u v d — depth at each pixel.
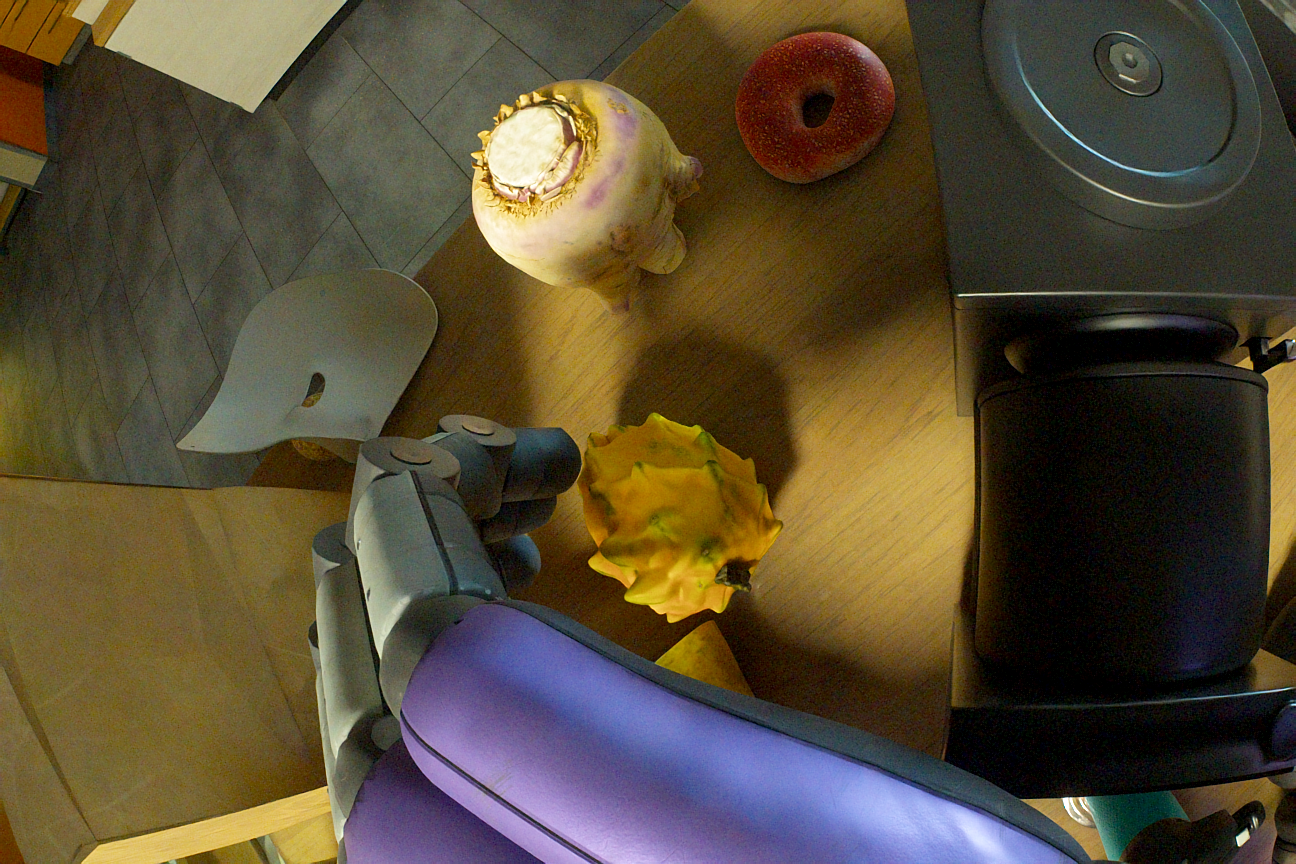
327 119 1.935
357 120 1.875
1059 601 0.146
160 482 2.138
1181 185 0.113
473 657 0.108
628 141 0.293
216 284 2.086
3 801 0.151
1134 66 0.118
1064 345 0.161
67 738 0.194
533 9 1.647
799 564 0.379
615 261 0.327
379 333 0.514
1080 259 0.136
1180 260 0.124
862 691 0.357
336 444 0.462
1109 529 0.138
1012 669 0.159
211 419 0.485
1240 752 0.106
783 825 0.085
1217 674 0.121
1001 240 0.145
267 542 0.316
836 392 0.378
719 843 0.085
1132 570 0.133
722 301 0.410
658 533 0.327
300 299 0.516
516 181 0.294
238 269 2.039
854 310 0.377
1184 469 0.127
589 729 0.098
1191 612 0.123
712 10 0.427
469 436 0.201
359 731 0.138
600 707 0.100
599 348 0.442
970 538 0.341
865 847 0.080
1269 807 0.231
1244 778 0.106
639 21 1.510
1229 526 0.123
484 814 0.104
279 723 0.271
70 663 0.219
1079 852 0.077
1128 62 0.119
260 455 1.907
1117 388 0.138
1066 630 0.143
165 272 2.247
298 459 0.547
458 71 1.729
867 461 0.368
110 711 0.218
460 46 1.738
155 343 2.226
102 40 1.444
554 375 0.453
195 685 0.259
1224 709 0.110
